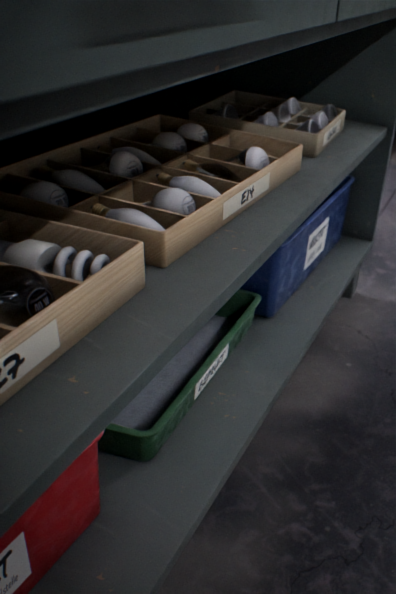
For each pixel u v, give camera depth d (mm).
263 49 458
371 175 1190
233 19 354
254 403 786
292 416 960
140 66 279
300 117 1013
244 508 796
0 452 360
